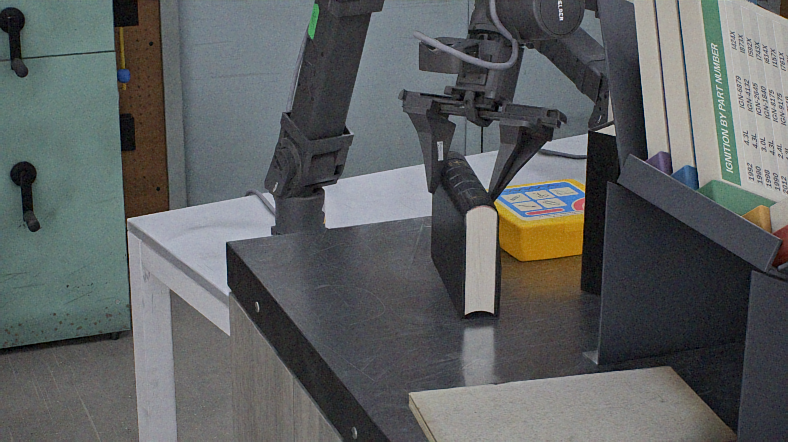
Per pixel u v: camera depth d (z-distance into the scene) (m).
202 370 3.676
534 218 1.597
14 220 3.648
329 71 1.757
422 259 1.596
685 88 1.297
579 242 1.604
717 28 1.310
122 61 3.873
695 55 1.296
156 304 1.988
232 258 1.625
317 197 1.878
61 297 3.750
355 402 1.293
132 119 4.057
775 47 1.343
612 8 1.419
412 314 1.463
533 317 1.458
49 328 3.764
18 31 3.476
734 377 1.338
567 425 1.226
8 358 3.734
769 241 1.116
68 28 3.550
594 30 4.767
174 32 4.161
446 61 1.415
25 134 3.592
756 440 1.160
